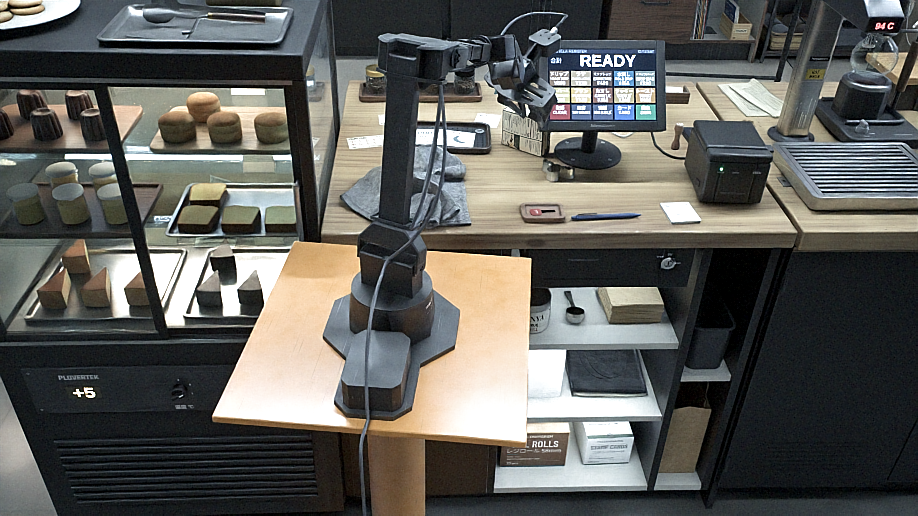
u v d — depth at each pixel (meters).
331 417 1.092
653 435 1.969
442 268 1.383
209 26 1.401
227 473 1.886
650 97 1.645
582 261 1.572
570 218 1.564
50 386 1.695
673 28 4.527
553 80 1.636
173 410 1.752
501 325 1.261
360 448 1.052
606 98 1.640
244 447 1.827
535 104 1.422
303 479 1.909
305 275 1.356
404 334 1.156
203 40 1.318
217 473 1.885
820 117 1.945
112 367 1.675
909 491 2.163
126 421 1.773
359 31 4.485
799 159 1.725
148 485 1.886
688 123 1.930
